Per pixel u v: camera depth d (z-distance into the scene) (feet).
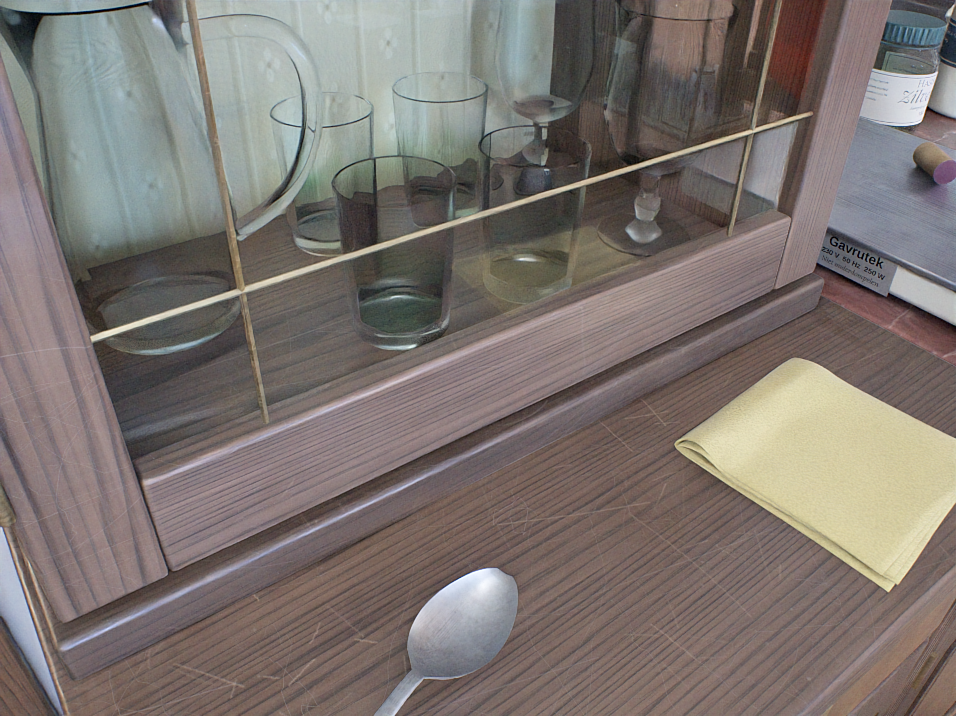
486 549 1.392
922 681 2.440
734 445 1.576
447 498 1.487
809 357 1.859
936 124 3.146
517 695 1.172
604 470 1.552
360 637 1.246
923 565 1.371
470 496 1.492
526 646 1.238
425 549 1.390
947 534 1.428
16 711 2.437
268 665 1.204
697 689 1.182
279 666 1.203
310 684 1.180
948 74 3.145
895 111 2.902
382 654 1.223
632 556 1.383
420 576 1.343
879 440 1.610
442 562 1.367
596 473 1.545
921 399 1.740
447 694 1.171
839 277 2.157
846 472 1.535
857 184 2.286
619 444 1.612
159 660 1.205
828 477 1.523
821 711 1.226
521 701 1.164
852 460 1.562
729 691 1.179
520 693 1.174
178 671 1.191
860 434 1.624
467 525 1.435
